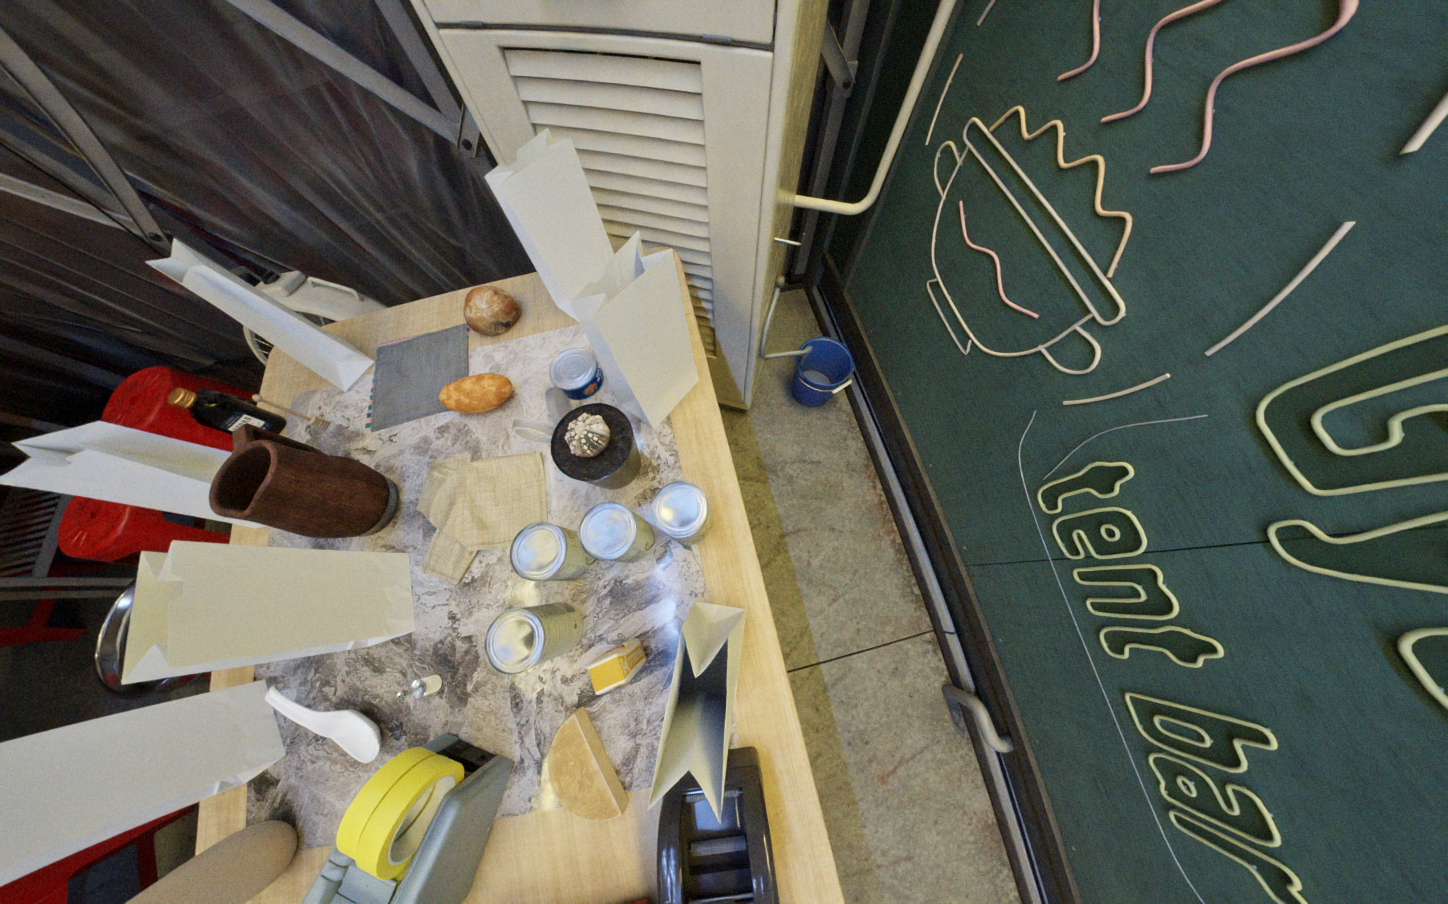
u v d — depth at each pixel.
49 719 1.061
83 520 0.832
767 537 1.258
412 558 0.509
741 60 0.409
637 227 0.713
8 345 0.887
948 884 0.935
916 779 1.024
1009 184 0.589
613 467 0.448
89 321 1.135
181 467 0.391
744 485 1.318
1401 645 0.275
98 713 1.069
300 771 0.421
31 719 1.060
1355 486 0.289
